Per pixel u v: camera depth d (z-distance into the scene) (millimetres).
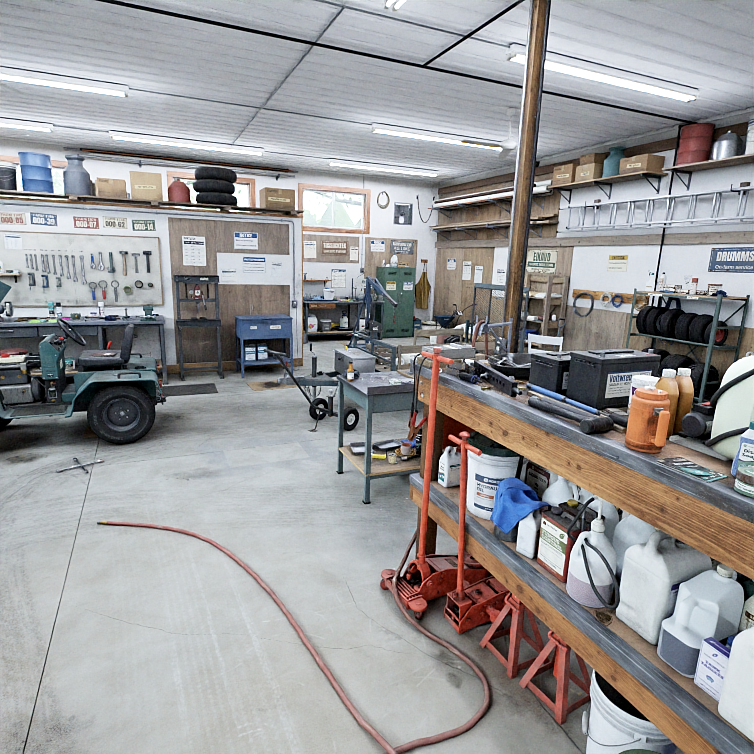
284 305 8205
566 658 2070
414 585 2712
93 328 6573
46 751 1856
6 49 4860
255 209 7609
